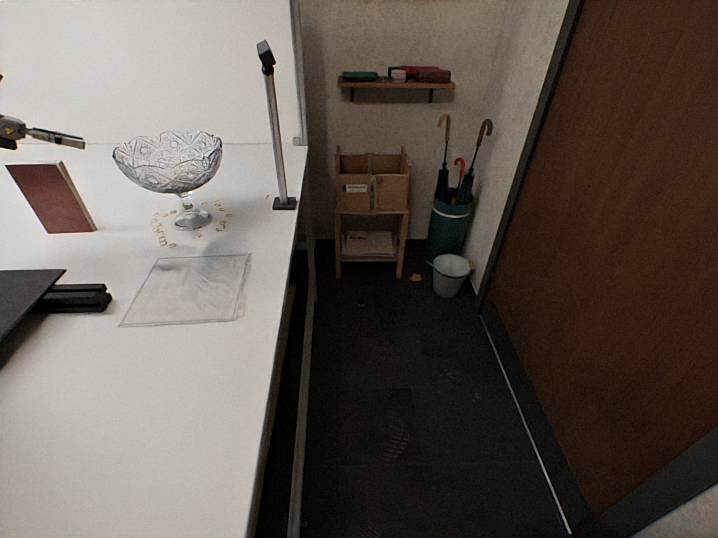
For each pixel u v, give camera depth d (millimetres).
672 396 766
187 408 514
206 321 645
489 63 1698
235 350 597
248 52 1196
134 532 397
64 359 578
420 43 1640
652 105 814
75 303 641
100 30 1137
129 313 658
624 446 899
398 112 1828
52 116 1288
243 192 1055
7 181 1087
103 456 460
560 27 1161
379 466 1266
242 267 770
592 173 1012
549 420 1231
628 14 882
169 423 496
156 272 752
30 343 602
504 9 1567
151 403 519
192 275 746
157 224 907
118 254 804
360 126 1867
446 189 1853
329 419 1401
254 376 558
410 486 1217
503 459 1292
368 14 1566
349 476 1238
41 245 826
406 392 1500
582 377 1058
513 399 1483
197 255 804
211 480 440
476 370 1593
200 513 412
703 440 686
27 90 1232
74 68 1198
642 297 843
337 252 1953
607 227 955
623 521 885
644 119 835
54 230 860
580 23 1062
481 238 1846
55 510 412
